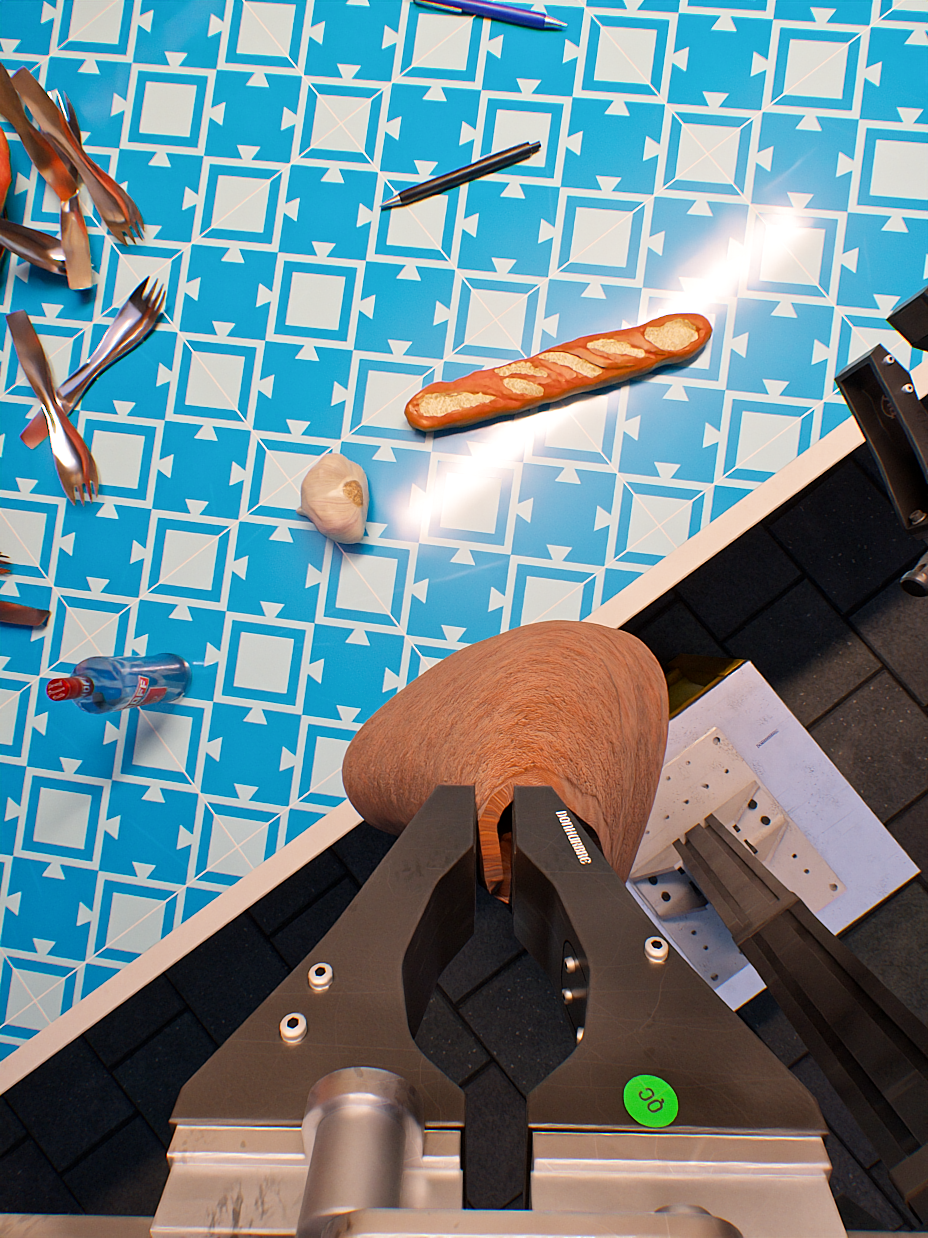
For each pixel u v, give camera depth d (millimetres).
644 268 629
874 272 615
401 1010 126
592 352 603
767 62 627
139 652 651
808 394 615
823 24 625
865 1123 392
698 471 620
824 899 921
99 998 643
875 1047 431
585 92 638
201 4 668
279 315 652
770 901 672
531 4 645
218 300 657
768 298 620
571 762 220
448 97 647
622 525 623
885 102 619
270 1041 121
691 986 130
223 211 659
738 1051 119
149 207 664
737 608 1413
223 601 647
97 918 645
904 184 615
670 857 899
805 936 590
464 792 178
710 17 632
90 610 655
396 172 648
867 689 1390
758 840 918
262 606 644
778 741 941
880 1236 104
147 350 660
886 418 376
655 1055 119
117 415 660
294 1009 126
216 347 655
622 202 632
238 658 644
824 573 1403
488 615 629
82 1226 106
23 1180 1479
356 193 650
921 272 612
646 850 939
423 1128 107
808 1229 100
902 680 1386
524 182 639
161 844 643
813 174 621
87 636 655
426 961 152
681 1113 111
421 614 633
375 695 634
